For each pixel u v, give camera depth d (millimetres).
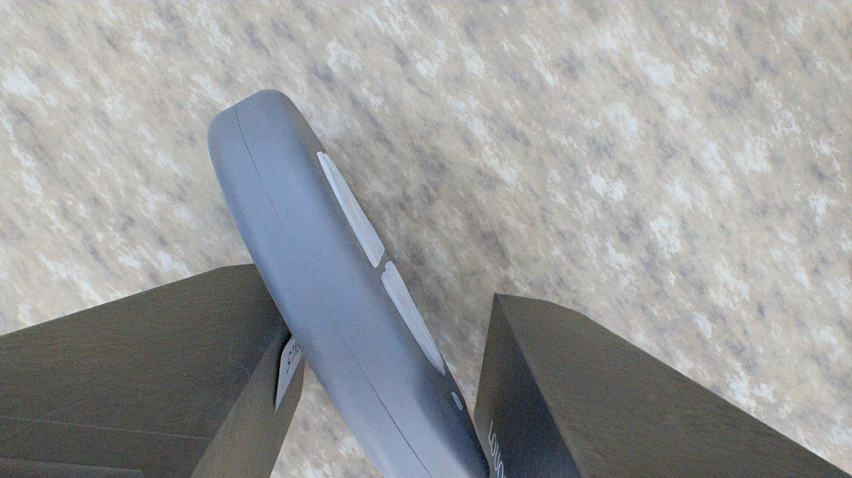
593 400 70
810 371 120
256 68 109
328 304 76
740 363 119
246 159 80
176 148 109
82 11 106
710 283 117
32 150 108
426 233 113
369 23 109
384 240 113
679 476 56
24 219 110
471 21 110
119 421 52
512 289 115
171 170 110
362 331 77
